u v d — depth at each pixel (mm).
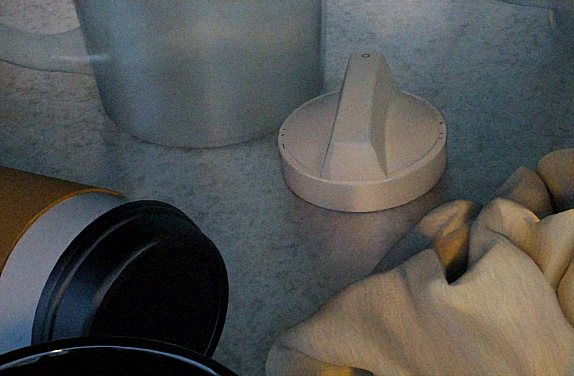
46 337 441
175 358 368
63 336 440
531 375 454
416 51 623
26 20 667
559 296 480
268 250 537
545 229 478
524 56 614
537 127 578
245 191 563
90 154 589
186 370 368
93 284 438
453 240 501
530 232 485
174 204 561
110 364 374
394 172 543
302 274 526
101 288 437
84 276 440
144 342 372
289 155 556
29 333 446
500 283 457
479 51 619
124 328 451
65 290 441
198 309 473
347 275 524
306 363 480
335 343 464
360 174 540
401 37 632
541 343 456
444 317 450
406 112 562
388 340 467
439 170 556
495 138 575
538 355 456
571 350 447
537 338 457
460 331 447
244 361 496
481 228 466
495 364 442
